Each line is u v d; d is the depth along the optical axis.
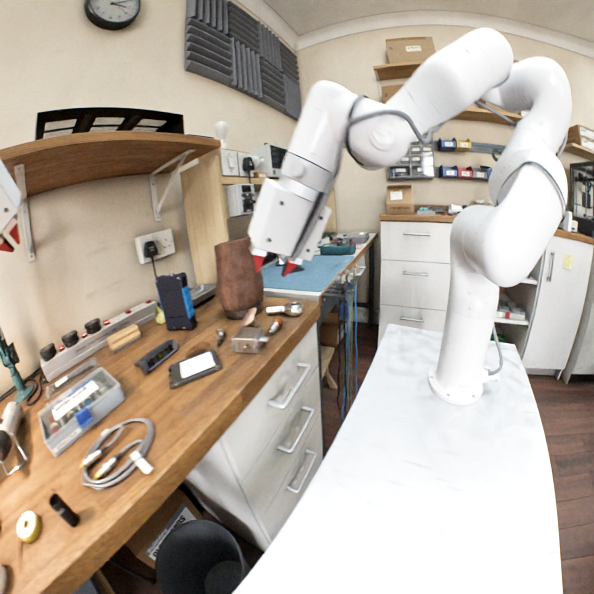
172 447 0.243
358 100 0.221
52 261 0.428
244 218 1.226
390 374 0.458
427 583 0.125
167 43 0.592
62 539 0.089
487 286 0.294
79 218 0.494
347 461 0.300
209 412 0.301
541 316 0.877
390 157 0.238
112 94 0.482
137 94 0.568
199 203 0.782
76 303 0.512
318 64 1.480
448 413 0.334
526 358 0.983
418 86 0.243
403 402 0.383
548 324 0.856
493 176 0.256
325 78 1.508
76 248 0.498
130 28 0.420
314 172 0.277
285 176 0.293
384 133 0.224
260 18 1.038
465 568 0.120
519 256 0.195
